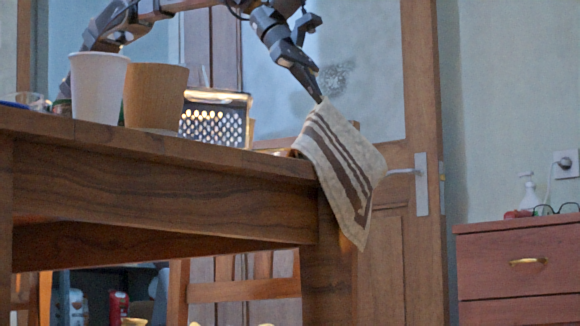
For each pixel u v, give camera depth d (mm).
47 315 3007
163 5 2609
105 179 1976
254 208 2248
